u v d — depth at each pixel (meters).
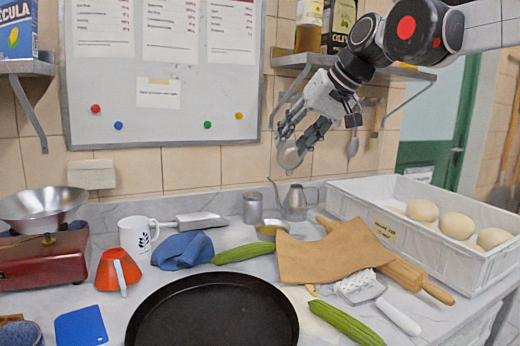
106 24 0.735
